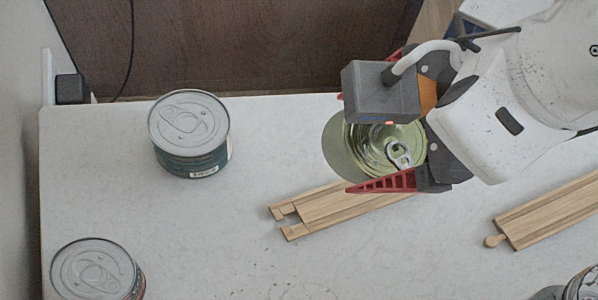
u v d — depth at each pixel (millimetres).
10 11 998
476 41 692
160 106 918
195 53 1400
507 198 1009
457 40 682
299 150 1014
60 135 1008
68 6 1210
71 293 866
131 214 988
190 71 1472
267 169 1007
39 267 1055
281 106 1026
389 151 820
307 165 1010
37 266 1045
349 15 1299
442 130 643
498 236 988
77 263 875
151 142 1010
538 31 646
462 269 986
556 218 992
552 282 986
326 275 979
